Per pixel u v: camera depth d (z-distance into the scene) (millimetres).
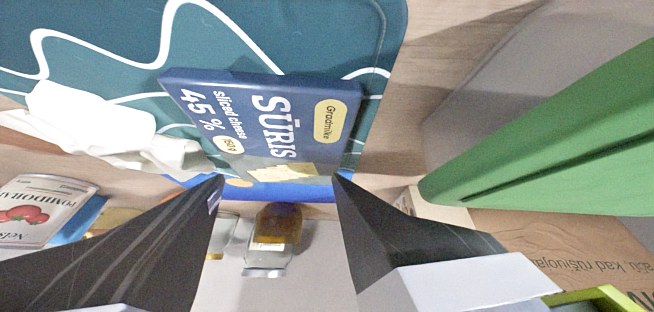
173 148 159
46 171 246
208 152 186
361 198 76
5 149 194
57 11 79
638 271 274
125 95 121
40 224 236
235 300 408
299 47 90
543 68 98
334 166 171
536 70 99
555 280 260
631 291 257
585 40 85
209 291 417
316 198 322
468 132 148
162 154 159
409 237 56
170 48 92
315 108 105
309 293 419
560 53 91
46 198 244
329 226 516
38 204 238
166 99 123
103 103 123
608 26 80
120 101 126
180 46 91
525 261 51
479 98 117
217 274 438
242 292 417
